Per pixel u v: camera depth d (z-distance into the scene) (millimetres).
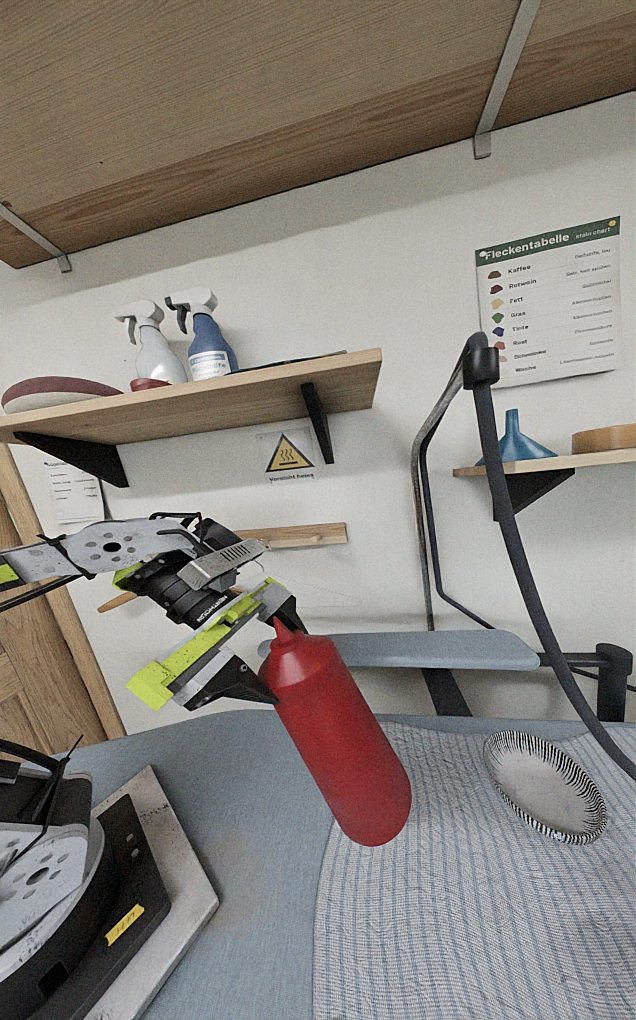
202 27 278
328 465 534
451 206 415
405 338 465
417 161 408
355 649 466
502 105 361
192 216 463
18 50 280
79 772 255
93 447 534
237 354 509
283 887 247
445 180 409
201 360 424
